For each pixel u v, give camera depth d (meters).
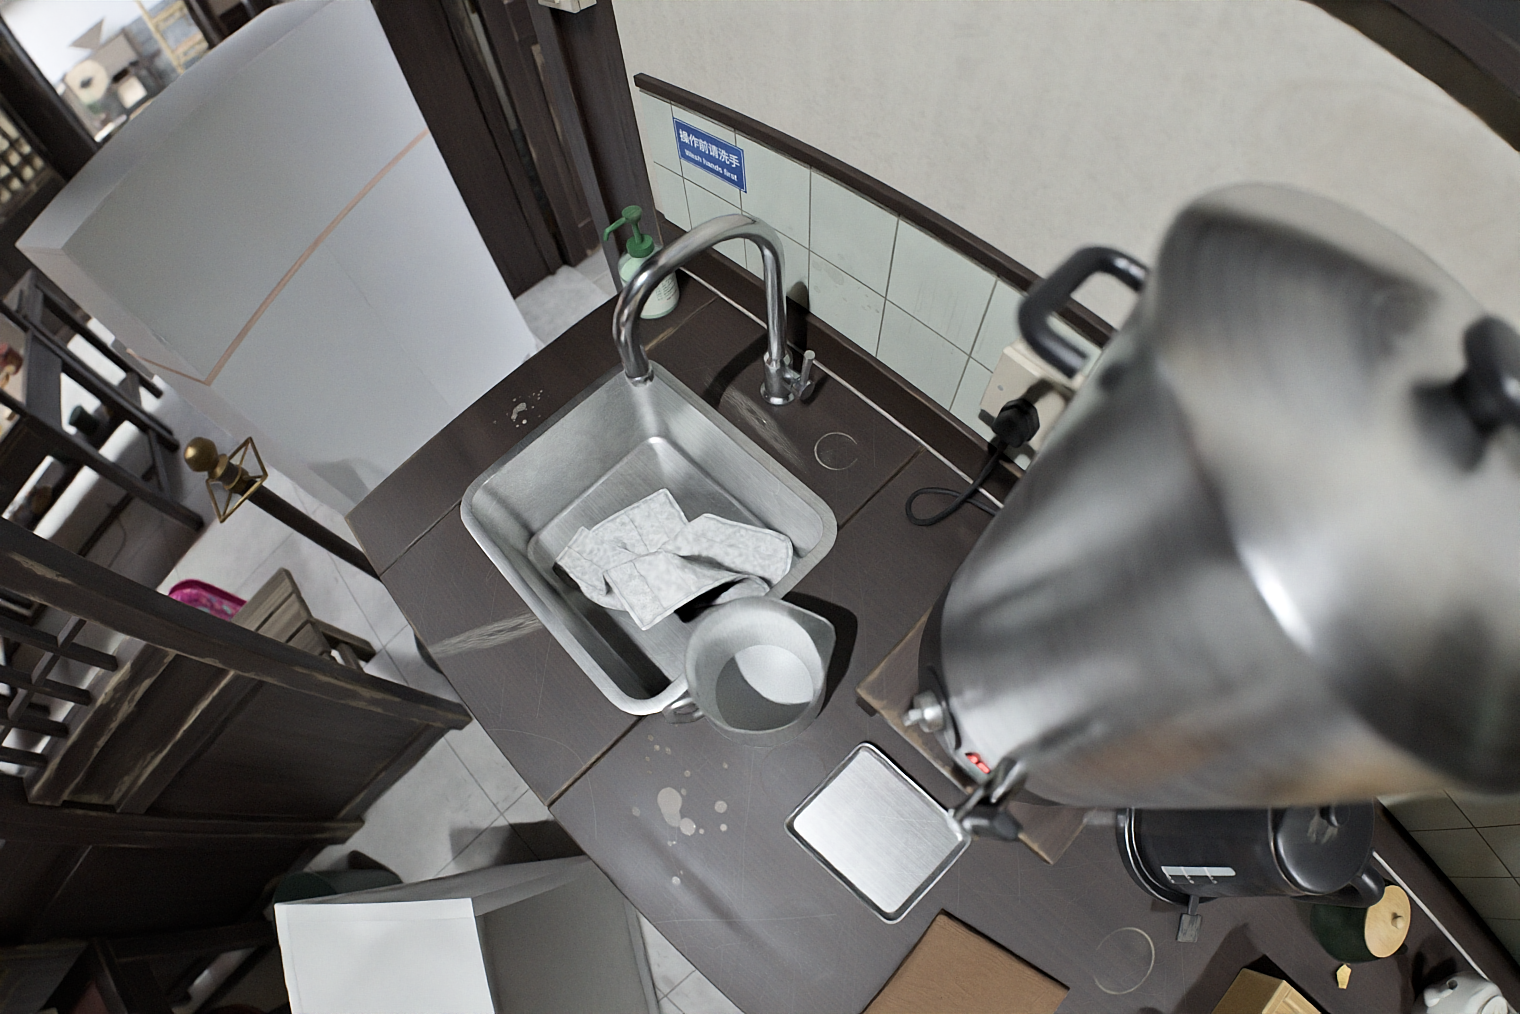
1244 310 0.143
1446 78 0.148
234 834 0.944
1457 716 0.099
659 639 0.815
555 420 0.763
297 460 1.099
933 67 0.376
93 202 0.518
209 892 0.993
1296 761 0.142
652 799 0.589
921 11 0.343
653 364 0.792
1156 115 0.290
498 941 0.715
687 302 0.835
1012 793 0.338
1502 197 0.160
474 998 0.611
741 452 0.750
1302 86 0.212
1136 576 0.173
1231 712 0.153
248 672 0.775
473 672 0.640
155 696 0.656
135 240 0.595
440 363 1.425
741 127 0.552
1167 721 0.185
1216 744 0.169
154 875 0.811
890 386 0.705
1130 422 0.169
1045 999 0.491
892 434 0.744
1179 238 0.160
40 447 1.069
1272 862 0.360
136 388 1.777
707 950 0.530
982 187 0.433
